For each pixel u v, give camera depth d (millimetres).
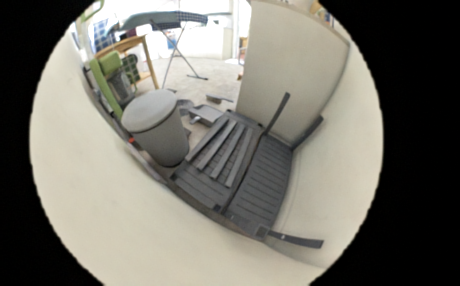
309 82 299
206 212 430
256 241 285
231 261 75
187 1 886
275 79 439
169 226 114
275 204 381
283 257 94
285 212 321
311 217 152
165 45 2294
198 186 420
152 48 2469
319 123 307
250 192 436
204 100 941
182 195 481
